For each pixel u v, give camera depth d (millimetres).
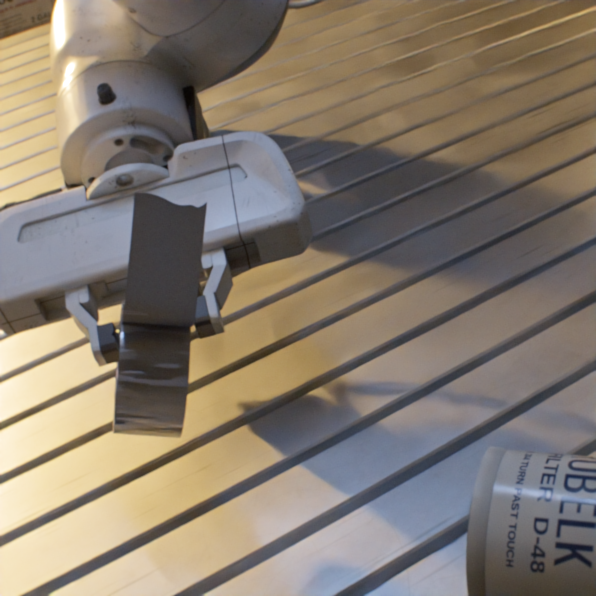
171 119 656
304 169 954
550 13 1225
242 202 615
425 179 902
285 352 716
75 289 604
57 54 701
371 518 571
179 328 568
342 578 537
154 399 558
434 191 881
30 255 614
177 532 583
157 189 634
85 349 756
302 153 984
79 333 776
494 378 658
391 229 837
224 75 714
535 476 469
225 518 588
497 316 715
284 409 664
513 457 485
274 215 607
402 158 943
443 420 632
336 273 805
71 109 656
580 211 818
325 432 639
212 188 629
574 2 1249
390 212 861
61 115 666
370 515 573
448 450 616
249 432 649
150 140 666
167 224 532
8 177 1048
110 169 675
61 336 776
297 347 719
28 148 1106
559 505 456
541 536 454
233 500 599
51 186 1011
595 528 447
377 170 930
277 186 618
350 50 1208
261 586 540
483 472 476
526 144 939
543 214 825
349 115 1044
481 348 687
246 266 626
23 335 785
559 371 654
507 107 1007
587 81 1035
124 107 640
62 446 665
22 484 637
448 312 730
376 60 1167
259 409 670
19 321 614
